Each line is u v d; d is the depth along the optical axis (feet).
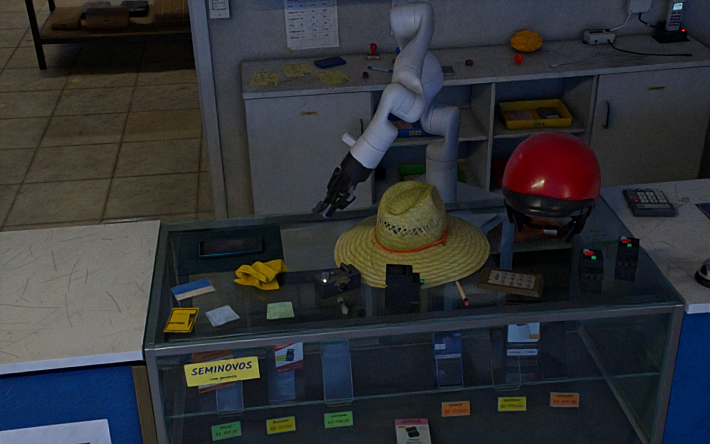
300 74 11.671
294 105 11.318
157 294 7.080
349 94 11.329
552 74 11.479
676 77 11.721
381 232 7.265
